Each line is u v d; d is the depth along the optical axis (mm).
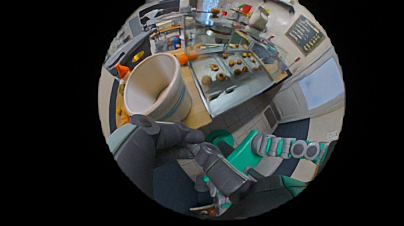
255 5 552
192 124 336
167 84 331
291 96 1098
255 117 1493
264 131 1421
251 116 1475
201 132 64
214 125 1220
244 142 445
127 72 163
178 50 498
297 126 916
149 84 219
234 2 781
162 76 262
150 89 236
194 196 292
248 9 726
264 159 756
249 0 499
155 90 276
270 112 1668
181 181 443
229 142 1038
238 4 785
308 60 492
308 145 101
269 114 1633
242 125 1349
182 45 1099
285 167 385
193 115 354
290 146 190
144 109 174
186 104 273
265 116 1580
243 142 454
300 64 682
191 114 353
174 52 479
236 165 339
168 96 131
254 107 1583
